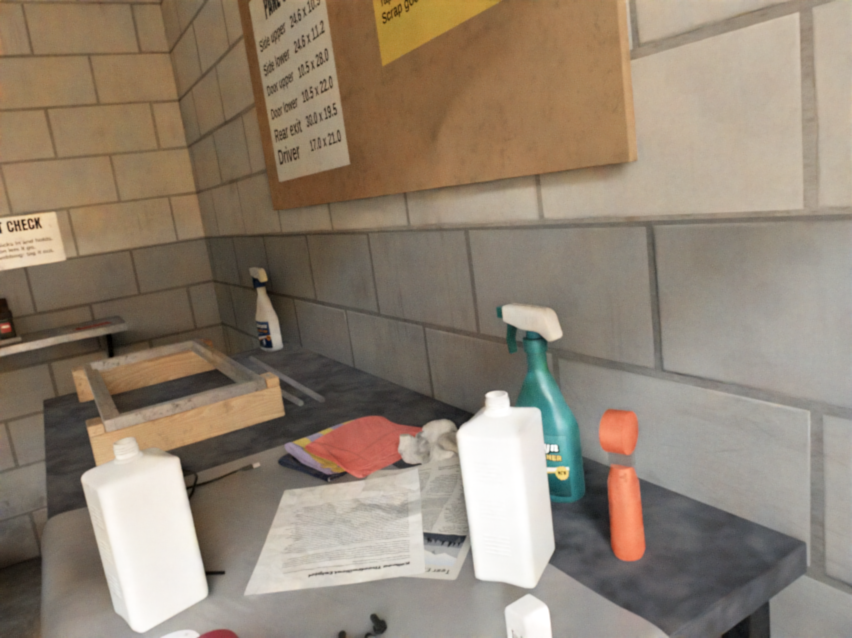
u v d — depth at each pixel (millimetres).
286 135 1767
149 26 2760
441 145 1141
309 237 1842
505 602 685
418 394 1432
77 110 2652
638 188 821
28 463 2680
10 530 2666
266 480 1081
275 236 2102
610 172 855
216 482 1102
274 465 1141
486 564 713
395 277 1441
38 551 2727
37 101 2577
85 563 878
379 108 1301
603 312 920
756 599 673
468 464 694
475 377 1245
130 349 2843
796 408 703
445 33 1062
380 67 1264
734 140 698
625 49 777
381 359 1595
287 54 1644
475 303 1195
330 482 1039
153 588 718
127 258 2803
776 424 726
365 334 1646
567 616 650
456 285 1236
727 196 719
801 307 673
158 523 720
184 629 711
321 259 1798
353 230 1582
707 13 692
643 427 901
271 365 1888
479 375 1231
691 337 799
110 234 2758
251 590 762
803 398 693
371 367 1657
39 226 2617
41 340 2401
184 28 2522
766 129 666
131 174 2780
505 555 698
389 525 869
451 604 693
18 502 2672
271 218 2095
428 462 1033
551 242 983
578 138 862
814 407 685
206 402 1322
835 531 692
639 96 791
